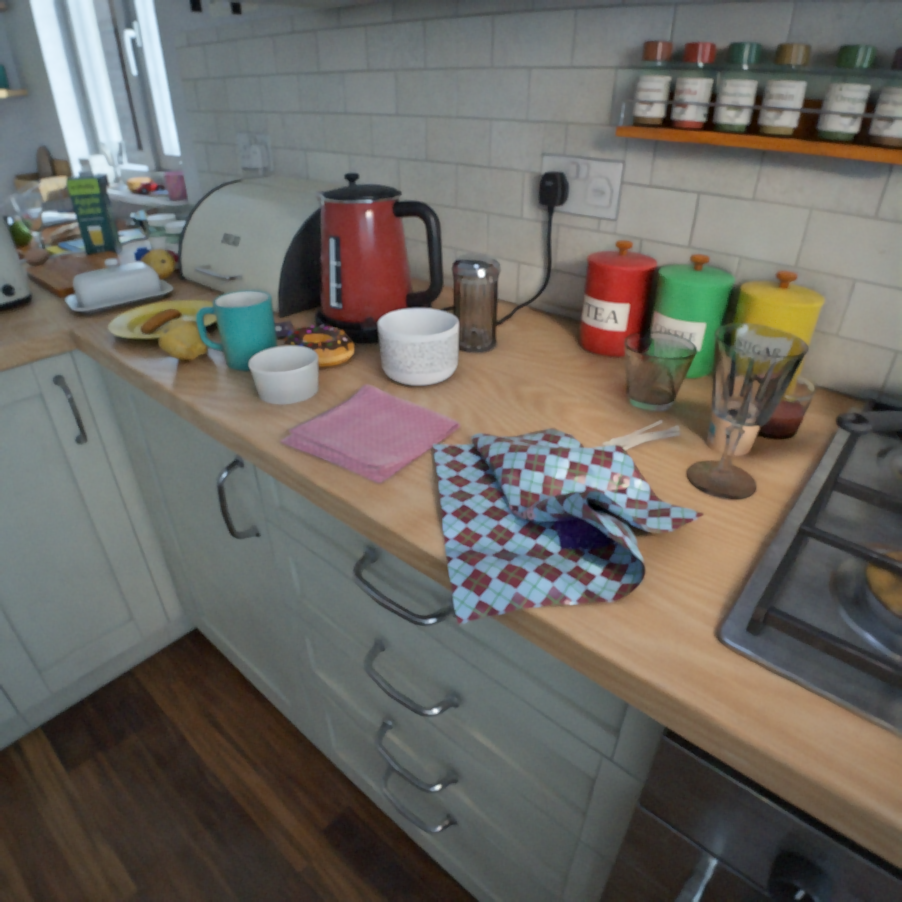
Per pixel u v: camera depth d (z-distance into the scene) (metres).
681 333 0.807
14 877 1.052
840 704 0.393
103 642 1.324
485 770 0.730
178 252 1.225
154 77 1.887
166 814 1.172
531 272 1.066
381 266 0.904
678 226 0.862
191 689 1.429
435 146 1.088
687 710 0.402
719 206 0.814
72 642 1.272
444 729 0.757
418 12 0.992
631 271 0.830
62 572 1.201
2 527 1.079
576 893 0.710
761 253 0.803
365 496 0.600
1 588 1.114
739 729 0.383
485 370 0.861
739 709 0.395
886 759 0.361
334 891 1.062
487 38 0.932
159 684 1.439
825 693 0.398
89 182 1.347
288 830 1.154
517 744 0.667
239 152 1.486
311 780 1.244
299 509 0.789
